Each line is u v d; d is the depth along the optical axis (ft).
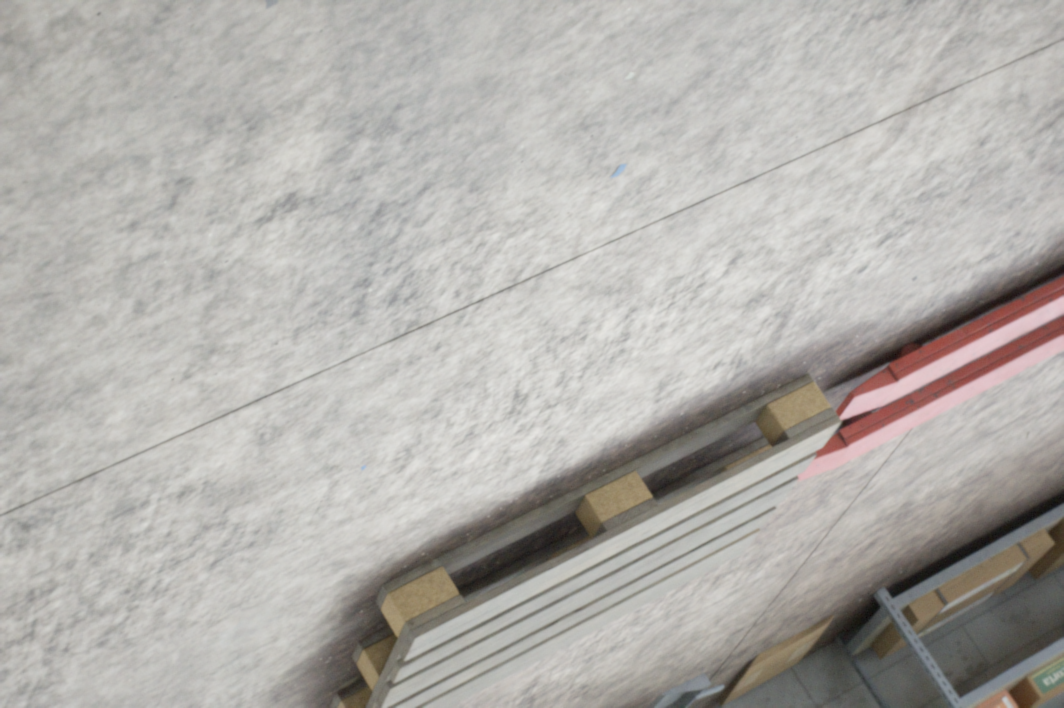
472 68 11.188
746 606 26.532
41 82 9.209
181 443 13.171
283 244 11.693
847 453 21.310
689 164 13.832
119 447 12.732
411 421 14.981
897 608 30.469
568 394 16.298
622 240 14.297
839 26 13.290
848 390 20.607
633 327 15.835
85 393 11.900
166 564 14.731
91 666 15.621
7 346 10.978
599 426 17.362
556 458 17.453
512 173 12.511
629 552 19.008
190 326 11.911
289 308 12.404
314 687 19.207
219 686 17.674
